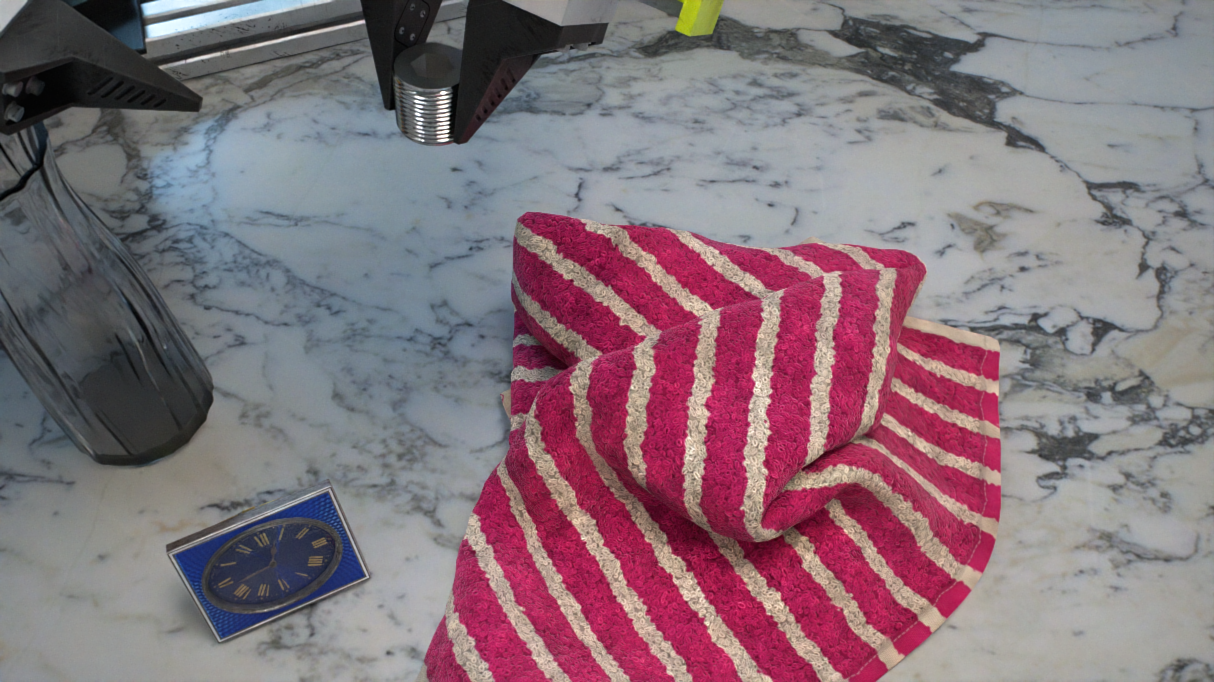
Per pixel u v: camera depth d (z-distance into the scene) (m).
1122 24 0.786
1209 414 0.604
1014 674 0.523
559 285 0.563
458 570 0.534
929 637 0.533
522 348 0.609
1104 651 0.530
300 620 0.537
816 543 0.542
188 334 0.633
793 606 0.529
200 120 0.730
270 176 0.702
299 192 0.694
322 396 0.609
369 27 0.397
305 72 0.756
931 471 0.568
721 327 0.536
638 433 0.517
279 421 0.600
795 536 0.544
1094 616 0.539
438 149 0.715
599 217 0.683
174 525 0.566
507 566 0.536
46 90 0.382
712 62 0.762
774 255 0.587
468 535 0.546
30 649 0.529
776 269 0.581
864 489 0.533
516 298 0.591
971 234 0.676
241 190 0.695
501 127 0.726
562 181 0.700
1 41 0.351
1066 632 0.535
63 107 0.383
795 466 0.510
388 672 0.523
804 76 0.755
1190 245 0.672
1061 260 0.665
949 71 0.758
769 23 0.785
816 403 0.523
